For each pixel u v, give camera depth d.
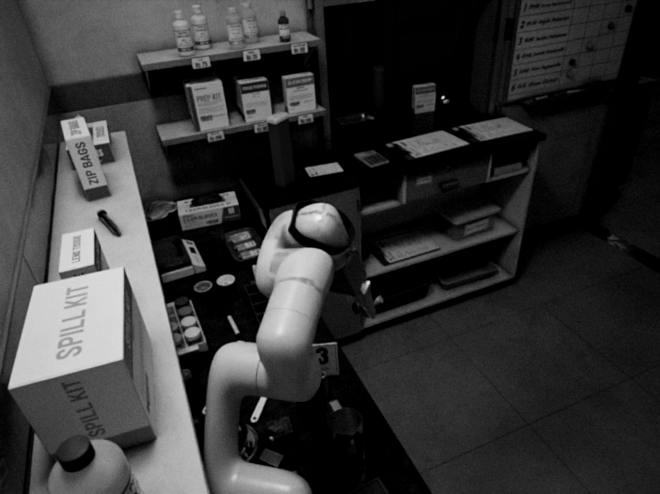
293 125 2.236
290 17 2.001
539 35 2.491
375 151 2.293
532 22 2.436
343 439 1.029
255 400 1.257
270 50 1.833
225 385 0.752
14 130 1.095
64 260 0.765
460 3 6.877
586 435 2.095
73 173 1.390
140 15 1.796
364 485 1.047
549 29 2.496
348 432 1.141
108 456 0.526
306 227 0.802
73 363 0.568
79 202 1.240
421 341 2.604
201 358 1.388
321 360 1.276
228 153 2.184
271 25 1.988
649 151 4.378
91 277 0.706
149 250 1.039
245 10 1.923
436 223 2.800
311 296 0.718
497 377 2.379
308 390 0.732
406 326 2.704
